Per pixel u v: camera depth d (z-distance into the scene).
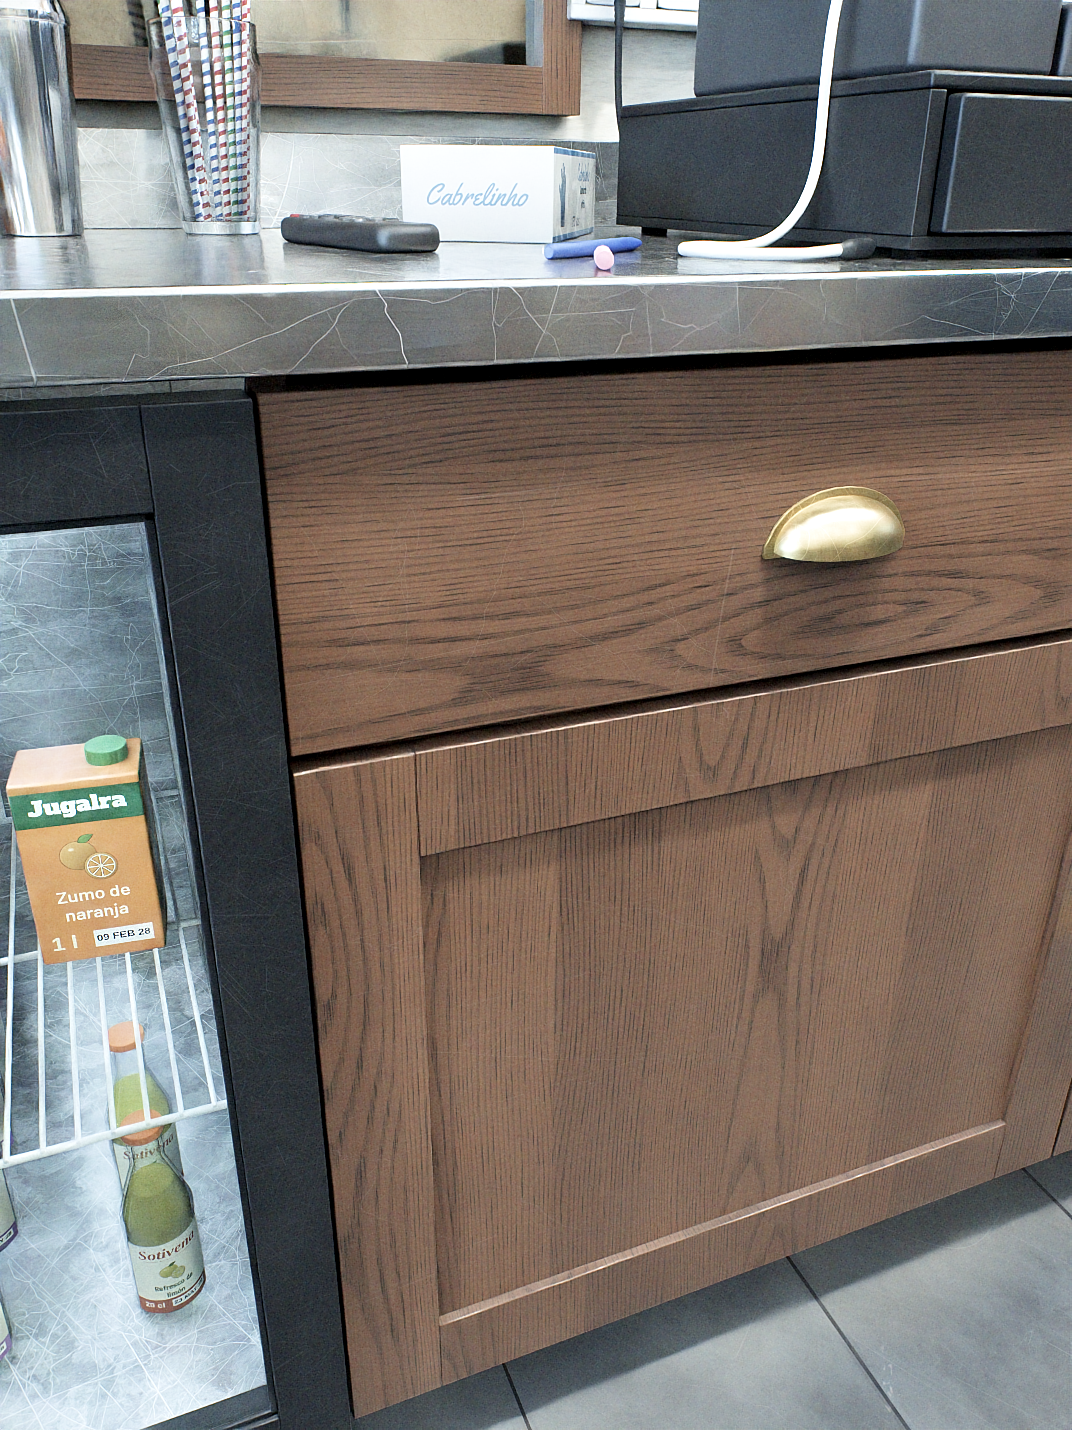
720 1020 0.848
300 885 0.666
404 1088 0.745
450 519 0.599
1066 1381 1.007
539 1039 0.785
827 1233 1.002
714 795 0.747
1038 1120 1.061
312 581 0.584
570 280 0.553
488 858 0.707
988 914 0.921
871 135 0.717
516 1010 0.766
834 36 0.731
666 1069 0.847
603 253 0.592
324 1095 0.722
